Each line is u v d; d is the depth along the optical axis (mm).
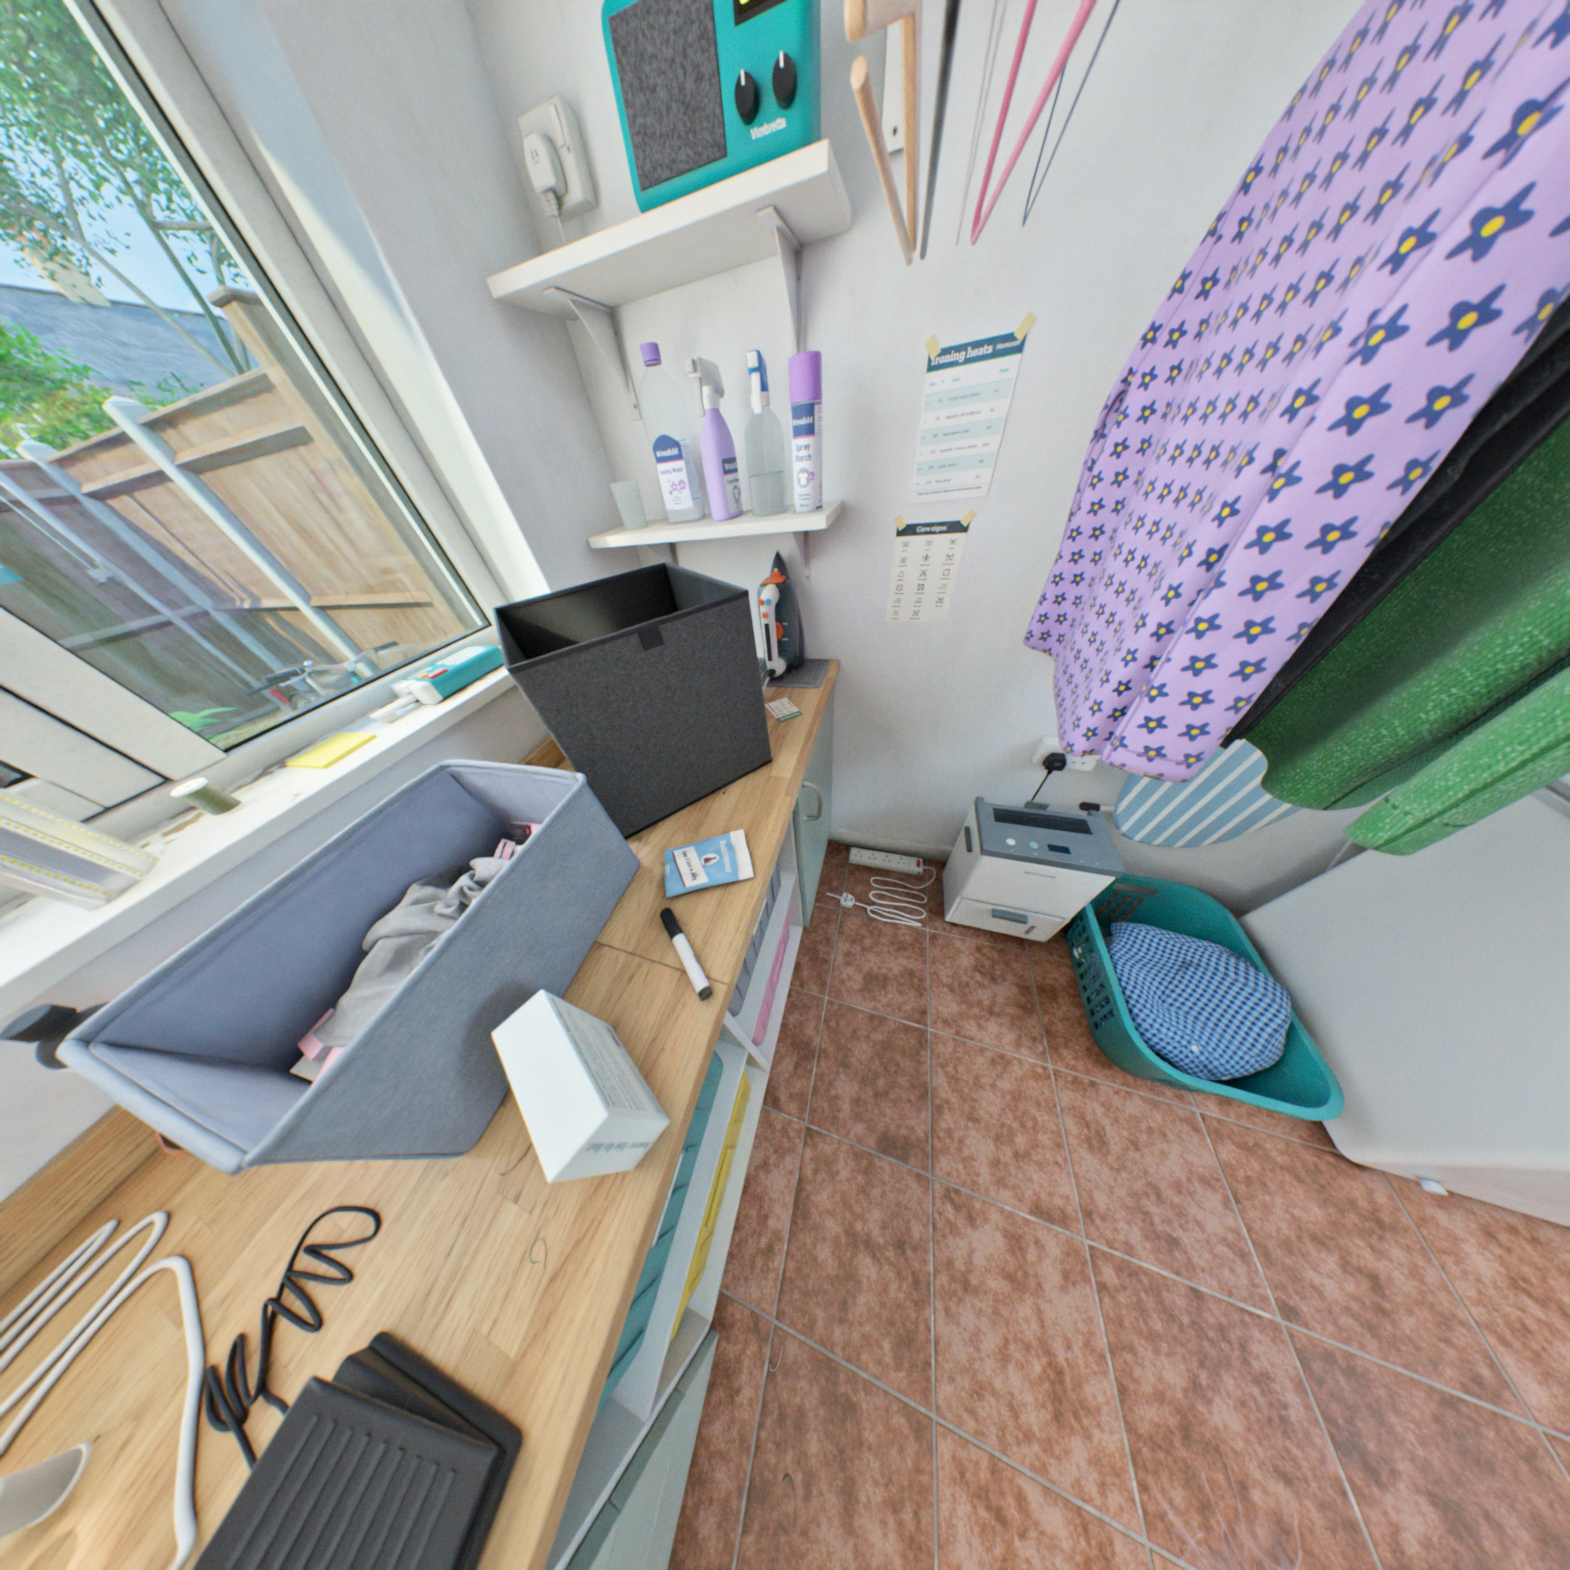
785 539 859
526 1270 292
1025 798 1178
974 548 766
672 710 535
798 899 1110
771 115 423
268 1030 377
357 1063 255
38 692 366
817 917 1395
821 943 1322
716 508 737
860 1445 657
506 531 687
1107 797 1087
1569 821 600
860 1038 1101
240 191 436
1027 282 532
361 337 536
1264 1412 638
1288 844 1022
